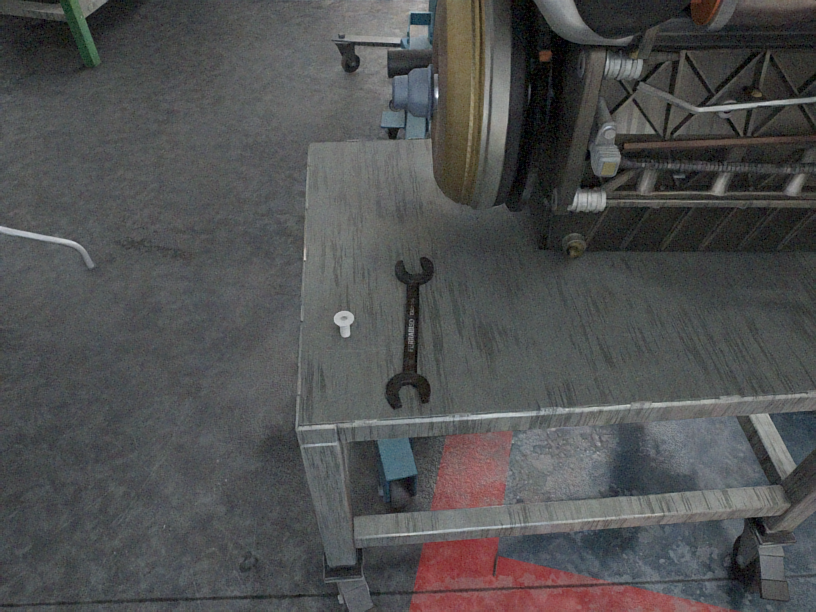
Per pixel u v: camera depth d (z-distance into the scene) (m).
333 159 1.016
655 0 0.475
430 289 0.823
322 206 0.936
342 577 1.008
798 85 0.684
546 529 0.971
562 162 0.679
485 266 0.853
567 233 0.843
